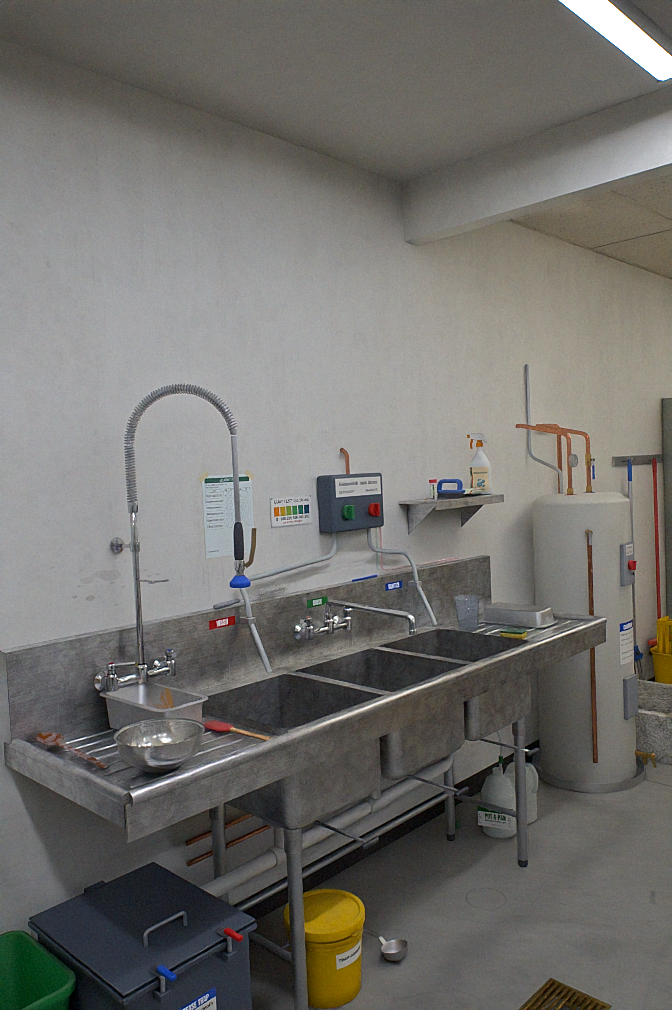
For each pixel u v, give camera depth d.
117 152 2.426
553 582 3.854
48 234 2.268
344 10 2.103
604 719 3.798
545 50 2.355
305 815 2.212
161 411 2.544
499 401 3.971
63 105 2.299
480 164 3.134
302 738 2.119
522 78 2.523
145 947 1.986
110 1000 1.879
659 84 2.441
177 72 2.390
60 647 2.247
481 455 3.642
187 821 2.624
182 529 2.604
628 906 2.825
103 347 2.395
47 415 2.269
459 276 3.719
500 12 2.145
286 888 2.940
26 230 2.222
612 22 2.086
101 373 2.390
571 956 2.557
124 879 2.325
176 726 2.065
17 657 2.158
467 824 3.517
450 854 3.255
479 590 3.763
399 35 2.238
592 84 2.584
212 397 2.292
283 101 2.609
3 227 2.175
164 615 2.555
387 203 3.342
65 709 2.259
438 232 3.310
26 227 2.222
